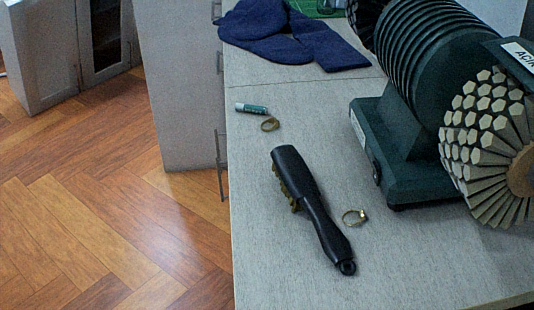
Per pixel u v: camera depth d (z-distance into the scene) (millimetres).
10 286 1438
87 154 2077
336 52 712
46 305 1376
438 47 345
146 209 1750
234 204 454
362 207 438
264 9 812
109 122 2298
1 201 1825
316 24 796
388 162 428
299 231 419
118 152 2074
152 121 2274
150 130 2208
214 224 1667
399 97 456
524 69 249
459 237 394
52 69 2339
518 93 254
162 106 1741
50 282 1458
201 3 1504
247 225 429
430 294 347
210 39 1589
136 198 1806
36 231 1668
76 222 1704
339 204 444
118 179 1911
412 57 374
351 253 380
